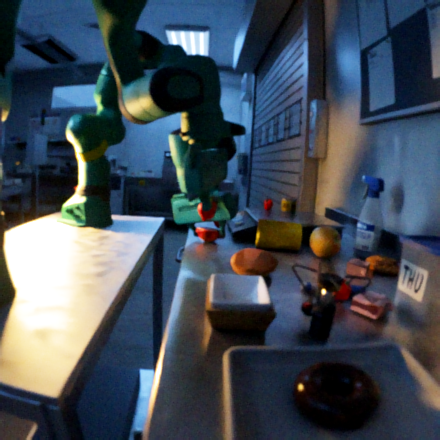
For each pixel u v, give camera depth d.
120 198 5.034
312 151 1.501
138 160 5.620
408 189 0.803
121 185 5.018
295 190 1.834
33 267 0.596
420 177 0.742
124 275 0.615
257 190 3.171
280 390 0.297
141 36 0.832
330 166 1.438
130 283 0.647
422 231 0.728
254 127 3.542
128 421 0.965
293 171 1.891
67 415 0.268
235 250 0.876
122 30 0.524
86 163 1.002
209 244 0.925
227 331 0.432
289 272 0.708
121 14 0.472
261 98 3.126
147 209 5.779
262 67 3.077
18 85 5.265
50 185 5.654
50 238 0.839
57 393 0.256
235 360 0.340
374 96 0.946
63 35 3.652
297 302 0.541
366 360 0.340
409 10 0.651
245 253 0.710
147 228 1.075
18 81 4.887
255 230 1.007
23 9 2.640
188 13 3.210
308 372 0.284
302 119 1.627
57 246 0.768
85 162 1.001
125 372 1.223
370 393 0.240
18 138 5.187
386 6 0.771
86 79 5.316
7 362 0.283
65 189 5.676
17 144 5.390
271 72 2.616
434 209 0.678
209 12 3.165
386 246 0.885
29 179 3.171
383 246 0.904
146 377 1.348
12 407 0.255
